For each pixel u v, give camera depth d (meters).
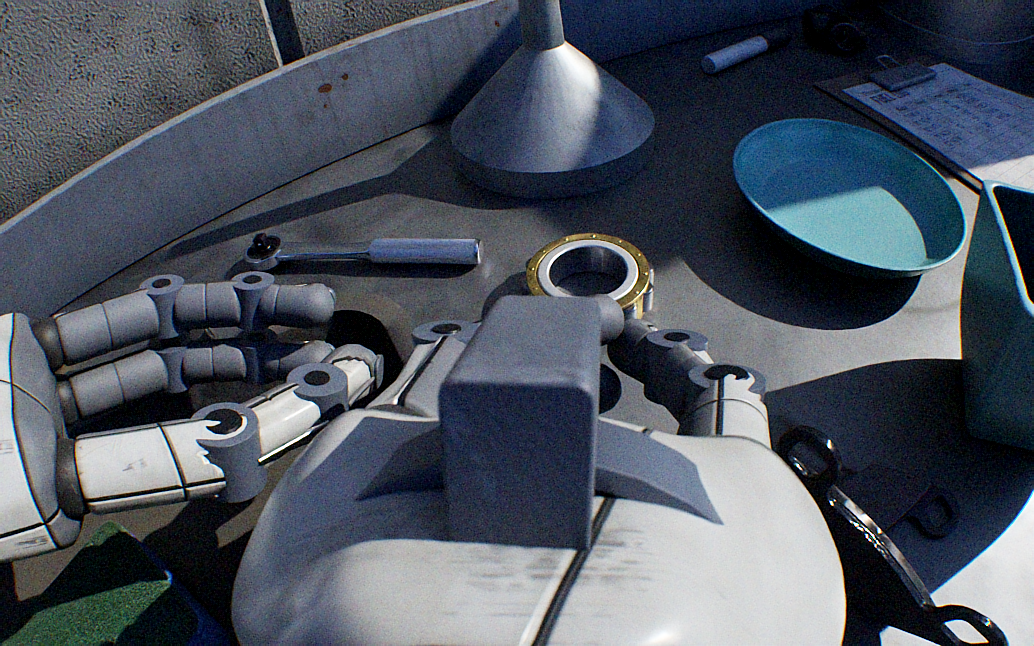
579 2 0.434
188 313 0.197
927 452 0.209
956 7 0.448
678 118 0.405
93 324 0.173
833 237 0.296
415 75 0.410
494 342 0.066
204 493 0.147
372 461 0.083
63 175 0.339
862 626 0.168
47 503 0.117
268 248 0.340
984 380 0.172
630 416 0.247
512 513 0.060
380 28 0.410
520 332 0.069
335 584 0.059
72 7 0.277
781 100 0.415
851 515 0.162
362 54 0.380
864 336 0.256
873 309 0.266
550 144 0.340
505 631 0.051
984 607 0.159
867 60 0.472
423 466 0.072
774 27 0.531
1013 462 0.193
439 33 0.398
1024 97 0.403
